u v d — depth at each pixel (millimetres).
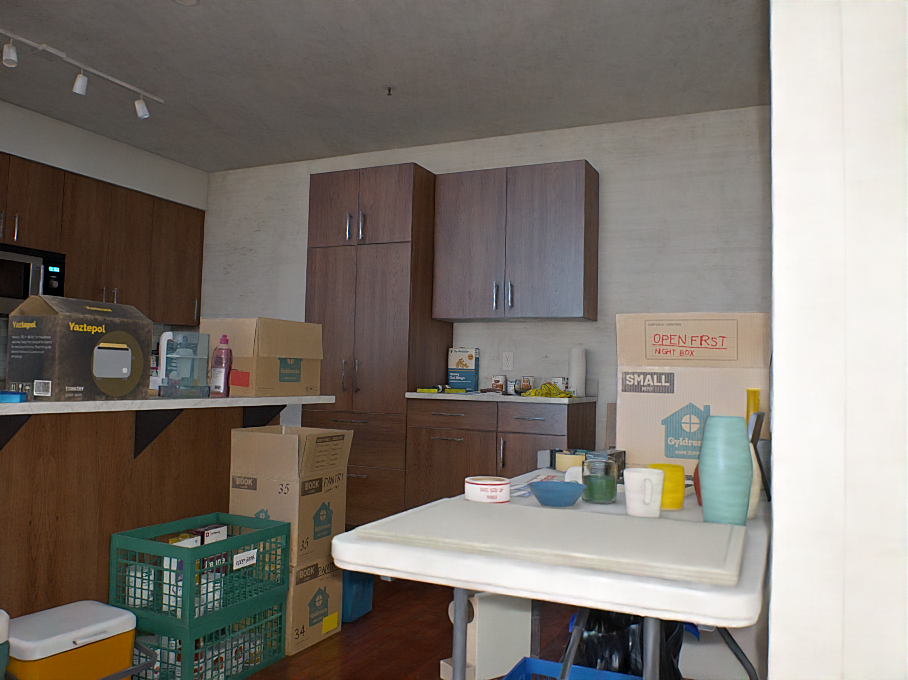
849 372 842
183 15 3275
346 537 1249
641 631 2003
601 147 4572
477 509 1442
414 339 4433
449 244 4609
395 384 4386
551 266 4319
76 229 4847
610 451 2076
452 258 4595
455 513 1394
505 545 1138
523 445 4027
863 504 828
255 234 5693
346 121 4648
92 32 3450
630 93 4070
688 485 1830
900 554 809
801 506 855
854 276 845
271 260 5612
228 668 2412
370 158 5286
